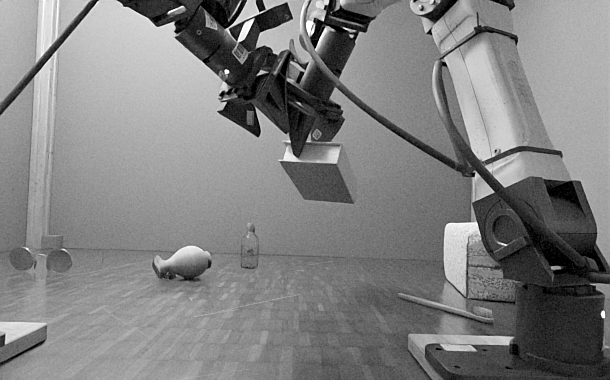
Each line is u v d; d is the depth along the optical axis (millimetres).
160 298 626
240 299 639
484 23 402
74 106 1212
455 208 1235
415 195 1233
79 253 1096
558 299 319
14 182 1106
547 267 316
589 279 318
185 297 638
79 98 1213
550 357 321
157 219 1211
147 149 1215
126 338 440
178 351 408
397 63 1241
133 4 538
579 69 837
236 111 689
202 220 1214
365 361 400
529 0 1033
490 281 693
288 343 444
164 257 1079
